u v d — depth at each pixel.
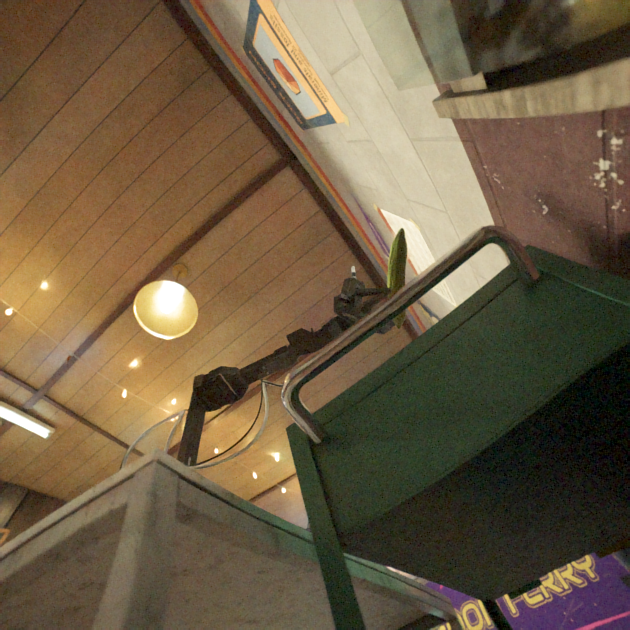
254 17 0.812
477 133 0.437
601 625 1.074
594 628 1.077
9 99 1.505
